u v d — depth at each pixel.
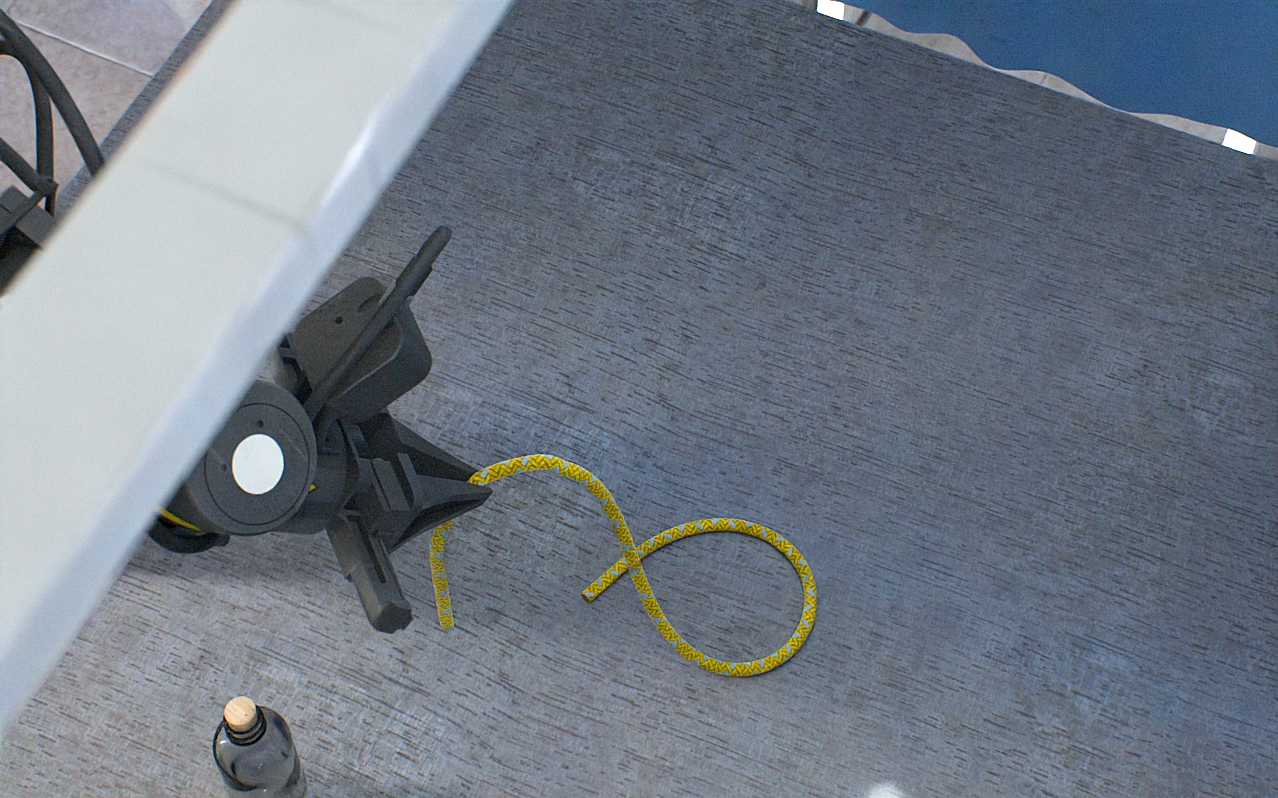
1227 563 1.215
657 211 1.361
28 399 0.329
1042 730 1.163
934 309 1.315
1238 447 1.256
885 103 1.405
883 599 1.207
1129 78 1.371
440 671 1.190
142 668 1.196
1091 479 1.247
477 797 1.149
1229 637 1.190
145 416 0.327
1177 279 1.322
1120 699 1.172
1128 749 1.156
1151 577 1.211
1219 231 1.341
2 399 0.329
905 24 1.432
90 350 0.334
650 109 1.407
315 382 0.917
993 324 1.307
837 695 1.176
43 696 1.188
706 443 1.266
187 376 0.331
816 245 1.343
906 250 1.339
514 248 1.348
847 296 1.322
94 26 2.688
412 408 1.285
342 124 0.358
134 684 1.191
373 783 1.155
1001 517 1.234
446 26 0.370
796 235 1.348
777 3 1.455
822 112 1.402
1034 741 1.159
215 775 1.160
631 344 1.306
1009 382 1.284
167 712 1.181
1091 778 1.147
